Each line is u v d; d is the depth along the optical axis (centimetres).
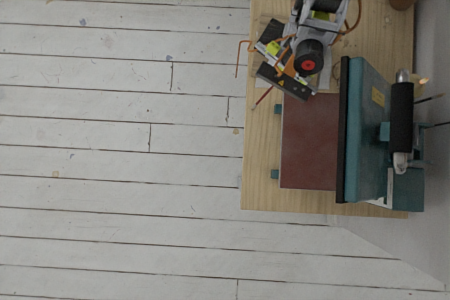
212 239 172.7
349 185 54.7
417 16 100.0
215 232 172.9
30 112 177.6
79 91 177.7
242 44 177.6
